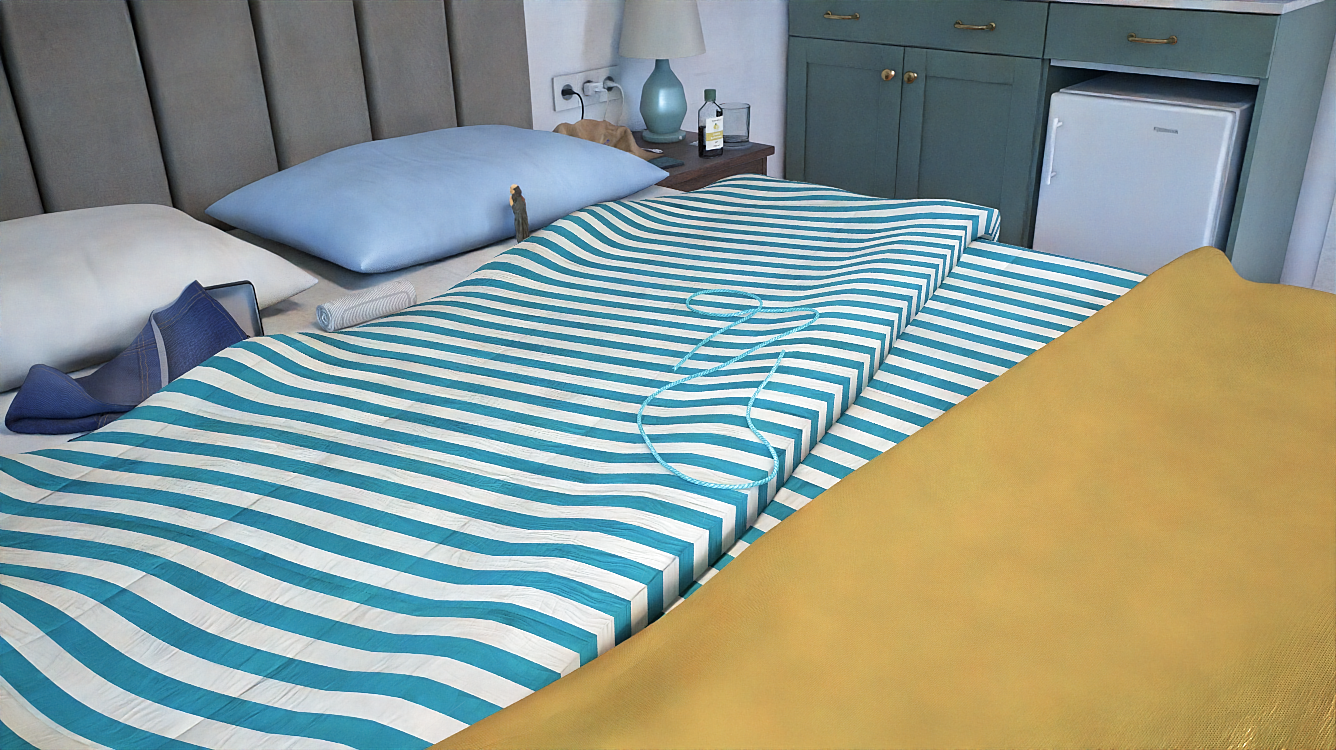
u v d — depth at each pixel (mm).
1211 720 721
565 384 1211
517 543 914
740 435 1047
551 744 643
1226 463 1035
